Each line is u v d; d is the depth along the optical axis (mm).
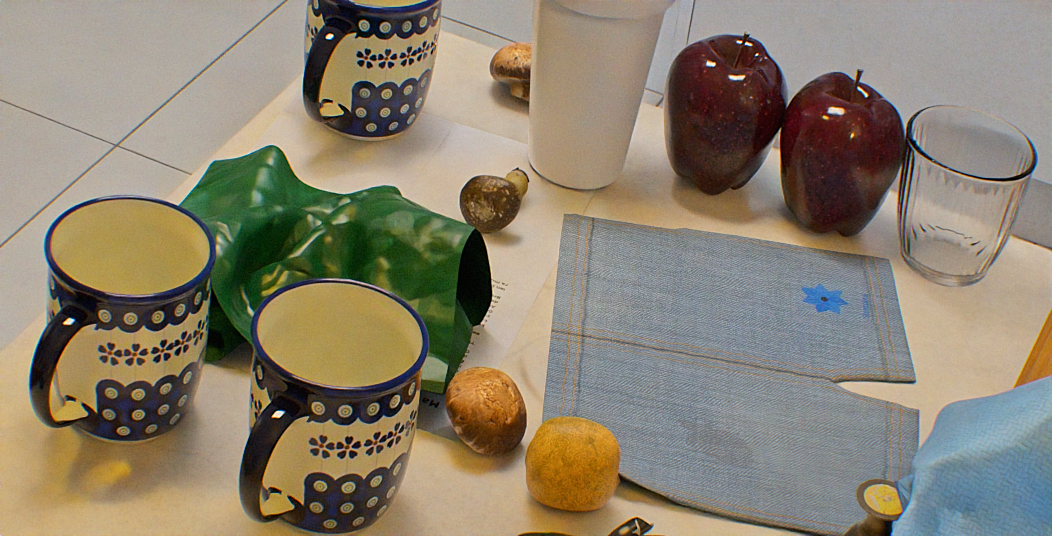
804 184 1424
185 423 1222
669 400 1290
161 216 1213
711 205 1467
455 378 1232
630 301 1363
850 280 1413
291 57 3436
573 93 1414
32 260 2938
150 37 3429
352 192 1422
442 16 3602
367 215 1297
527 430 1258
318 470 1131
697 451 1258
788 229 1457
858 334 1368
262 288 1286
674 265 1400
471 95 1535
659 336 1338
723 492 1232
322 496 1140
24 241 2969
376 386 1110
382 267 1268
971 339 1386
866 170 1408
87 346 1159
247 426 1228
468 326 1290
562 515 1205
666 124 1461
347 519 1154
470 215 1396
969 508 1156
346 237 1306
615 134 1437
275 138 1460
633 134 1524
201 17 3497
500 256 1388
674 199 1466
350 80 1438
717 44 1454
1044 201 3271
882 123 1412
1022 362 1374
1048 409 1157
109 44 3397
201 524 1160
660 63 3574
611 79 1408
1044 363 1336
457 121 1506
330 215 1310
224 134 3240
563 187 1459
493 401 1220
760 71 1437
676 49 3345
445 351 1237
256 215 1291
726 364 1325
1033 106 3149
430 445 1236
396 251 1267
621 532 1094
